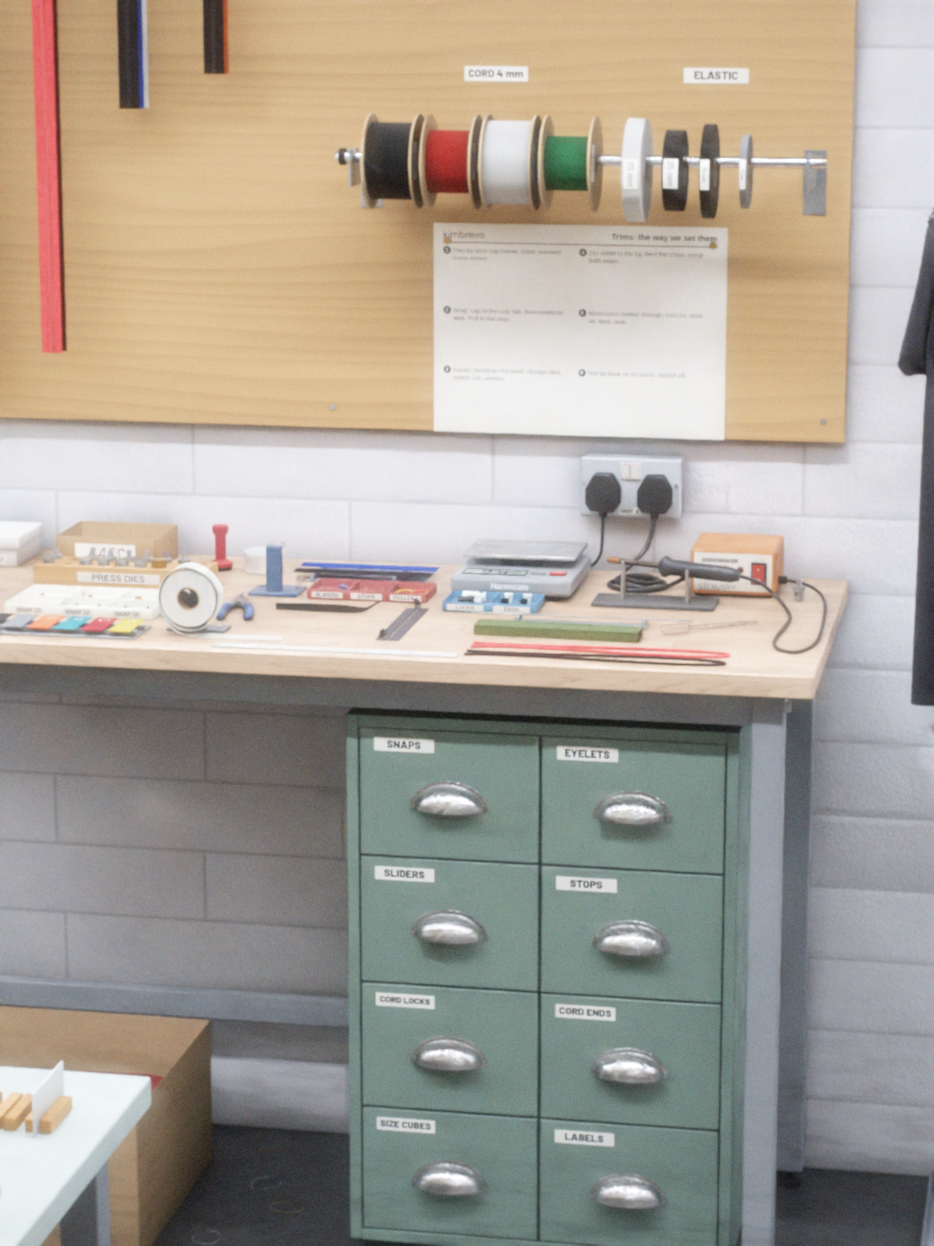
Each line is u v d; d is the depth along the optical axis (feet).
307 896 15.573
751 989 13.303
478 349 14.747
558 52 14.383
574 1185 13.827
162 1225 14.648
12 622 13.652
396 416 14.894
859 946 15.088
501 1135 13.842
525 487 14.919
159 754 15.563
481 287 14.681
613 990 13.599
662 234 14.468
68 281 15.059
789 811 14.737
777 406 14.539
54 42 14.658
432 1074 13.843
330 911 15.567
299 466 15.109
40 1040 15.537
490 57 14.447
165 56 14.735
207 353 15.005
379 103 14.590
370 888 13.711
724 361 14.538
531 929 13.610
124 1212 14.269
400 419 14.894
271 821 15.525
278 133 14.711
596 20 14.319
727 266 14.445
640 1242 13.825
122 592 14.280
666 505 14.564
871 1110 15.254
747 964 13.288
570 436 14.827
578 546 14.654
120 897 15.765
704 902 13.435
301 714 15.383
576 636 13.478
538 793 13.475
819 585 14.586
